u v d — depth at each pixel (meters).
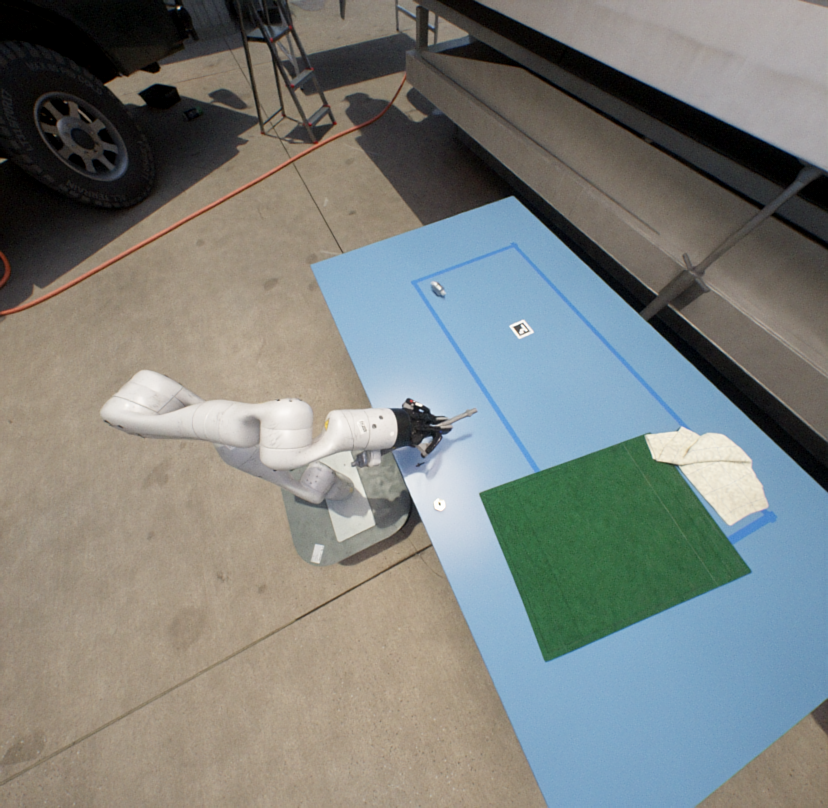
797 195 0.825
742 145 0.854
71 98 1.823
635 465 0.618
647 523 0.569
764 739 0.439
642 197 1.128
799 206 0.826
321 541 0.959
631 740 0.444
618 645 0.493
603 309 0.806
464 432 0.666
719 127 0.883
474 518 0.586
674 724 0.449
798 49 0.520
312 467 0.732
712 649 0.486
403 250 0.939
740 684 0.466
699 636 0.494
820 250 0.796
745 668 0.474
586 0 0.769
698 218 1.002
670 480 0.602
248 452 0.570
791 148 0.582
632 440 0.641
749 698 0.459
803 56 0.519
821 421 0.903
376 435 0.429
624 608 0.512
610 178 1.205
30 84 1.665
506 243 0.936
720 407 0.670
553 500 0.593
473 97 1.688
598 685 0.472
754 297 0.956
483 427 0.669
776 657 0.479
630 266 1.237
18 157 1.763
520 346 0.762
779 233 0.850
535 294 0.838
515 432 0.661
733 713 0.452
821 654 0.478
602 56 0.800
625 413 0.672
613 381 0.708
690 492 0.591
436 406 0.696
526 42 1.296
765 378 0.983
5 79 1.593
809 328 0.873
